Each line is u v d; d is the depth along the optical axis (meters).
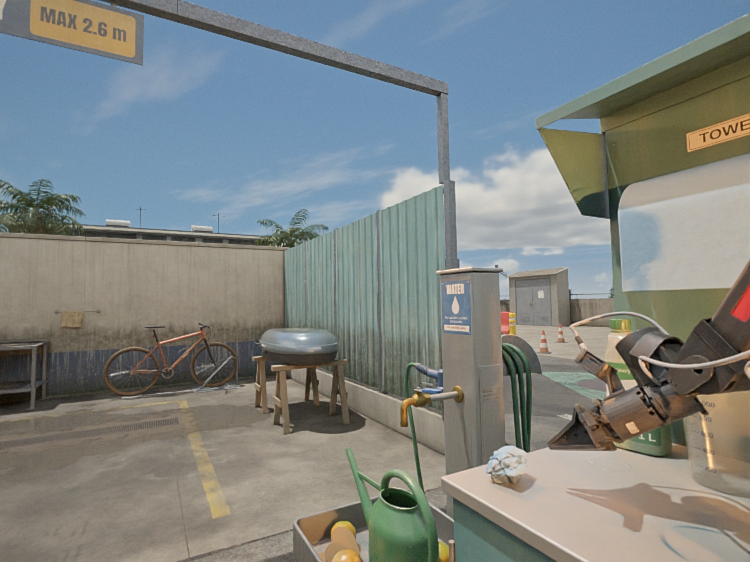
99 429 4.098
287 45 2.743
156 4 2.370
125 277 6.119
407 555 1.047
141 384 6.134
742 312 0.443
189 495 2.634
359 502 1.398
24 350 5.506
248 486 2.750
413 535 1.057
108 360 5.467
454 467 1.302
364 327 4.494
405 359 3.789
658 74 0.706
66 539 2.156
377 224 4.292
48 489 2.760
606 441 0.556
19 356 5.478
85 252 5.901
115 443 3.673
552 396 5.173
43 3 2.140
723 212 0.599
